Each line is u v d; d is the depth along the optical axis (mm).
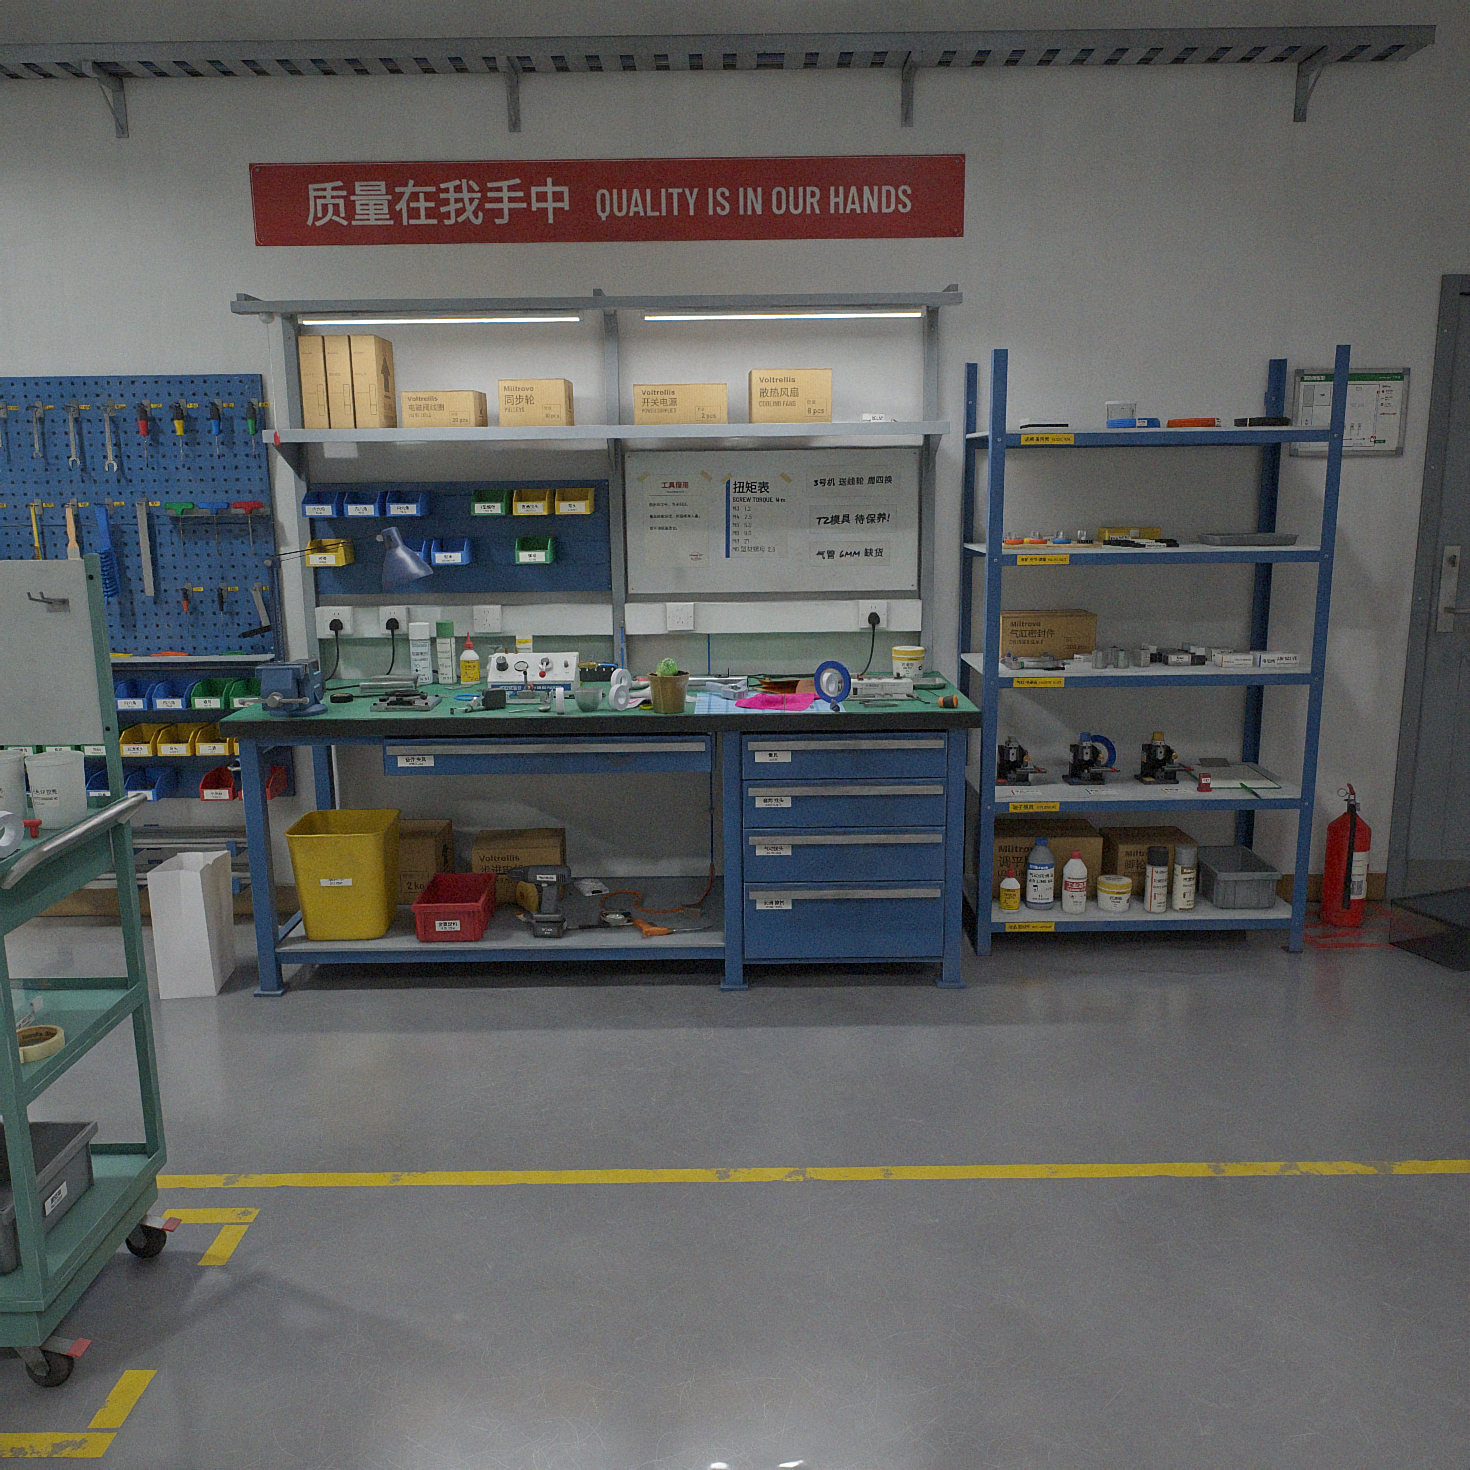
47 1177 2159
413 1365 2124
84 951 4030
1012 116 3861
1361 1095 3000
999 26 3811
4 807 2174
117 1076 3176
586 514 4048
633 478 4040
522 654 3889
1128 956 3879
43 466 4042
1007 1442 1939
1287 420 3684
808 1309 2255
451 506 4050
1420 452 4059
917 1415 1997
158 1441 1963
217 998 3649
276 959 3660
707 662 4191
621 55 3688
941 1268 2366
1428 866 4343
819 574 4100
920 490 4081
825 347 3994
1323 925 4120
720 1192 2627
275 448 3804
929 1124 2891
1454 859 4338
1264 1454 1909
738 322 3978
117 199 3905
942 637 4175
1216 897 3939
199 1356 2153
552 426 3746
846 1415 1999
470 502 4047
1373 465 4067
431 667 4030
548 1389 2064
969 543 4038
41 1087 2007
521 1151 2797
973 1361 2117
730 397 4023
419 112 3857
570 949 3654
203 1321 2243
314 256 3939
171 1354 2159
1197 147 3878
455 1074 3164
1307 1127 2857
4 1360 2149
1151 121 3864
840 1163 2732
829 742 3472
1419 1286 2297
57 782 2149
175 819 4295
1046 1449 1924
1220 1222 2500
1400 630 4172
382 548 4076
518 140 3873
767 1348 2155
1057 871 4040
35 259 3940
